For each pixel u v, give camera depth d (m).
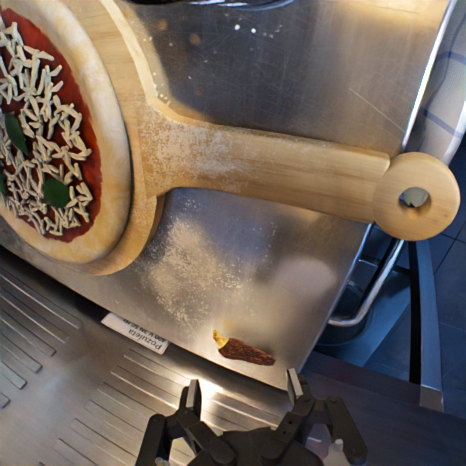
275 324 0.271
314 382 0.373
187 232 0.251
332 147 0.161
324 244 0.208
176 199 0.238
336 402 0.194
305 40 0.144
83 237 0.288
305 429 0.185
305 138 0.170
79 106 0.206
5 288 0.420
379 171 0.156
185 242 0.258
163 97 0.195
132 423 0.304
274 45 0.152
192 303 0.301
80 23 0.171
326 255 0.212
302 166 0.172
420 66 0.129
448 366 1.306
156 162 0.210
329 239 0.204
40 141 0.236
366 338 0.780
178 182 0.212
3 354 0.335
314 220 0.201
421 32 0.120
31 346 0.354
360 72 0.143
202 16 0.156
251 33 0.152
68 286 0.404
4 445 0.257
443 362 1.305
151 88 0.189
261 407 0.340
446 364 1.304
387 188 0.158
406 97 0.140
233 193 0.201
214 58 0.168
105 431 0.290
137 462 0.156
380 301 0.699
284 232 0.216
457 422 0.327
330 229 0.200
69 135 0.216
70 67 0.189
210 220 0.236
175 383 0.353
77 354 0.361
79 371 0.343
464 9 0.160
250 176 0.188
